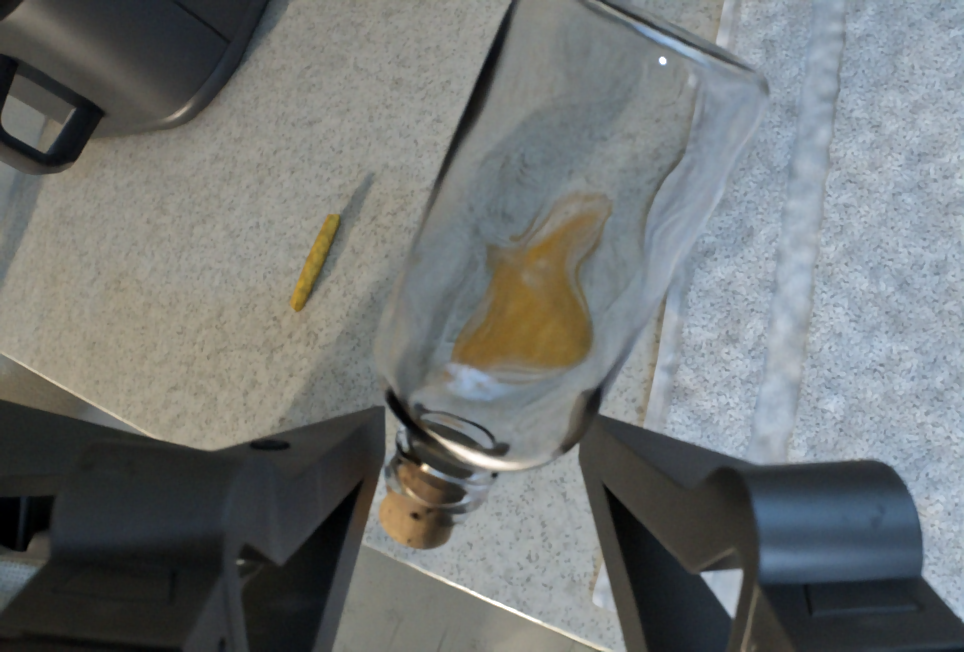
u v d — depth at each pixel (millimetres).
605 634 308
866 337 289
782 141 335
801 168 326
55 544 73
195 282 541
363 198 473
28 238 739
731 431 306
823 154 322
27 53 530
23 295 701
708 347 323
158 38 540
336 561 118
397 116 483
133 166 656
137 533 74
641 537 125
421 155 459
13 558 826
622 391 342
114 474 76
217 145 588
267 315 485
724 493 84
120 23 517
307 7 589
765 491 78
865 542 76
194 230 564
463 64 468
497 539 349
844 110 323
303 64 562
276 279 492
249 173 550
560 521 336
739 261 328
